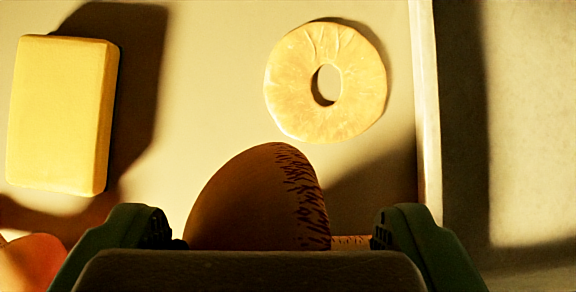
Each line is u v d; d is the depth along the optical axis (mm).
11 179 264
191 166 304
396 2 307
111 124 286
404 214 107
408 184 314
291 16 303
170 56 300
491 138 312
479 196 314
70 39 263
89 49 263
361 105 303
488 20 308
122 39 297
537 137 314
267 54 304
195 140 304
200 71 301
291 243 101
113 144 296
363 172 312
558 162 317
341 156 310
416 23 287
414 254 93
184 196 305
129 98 299
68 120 264
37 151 264
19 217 298
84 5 294
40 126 263
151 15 297
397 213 108
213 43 301
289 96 300
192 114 303
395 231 101
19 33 292
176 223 306
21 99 262
